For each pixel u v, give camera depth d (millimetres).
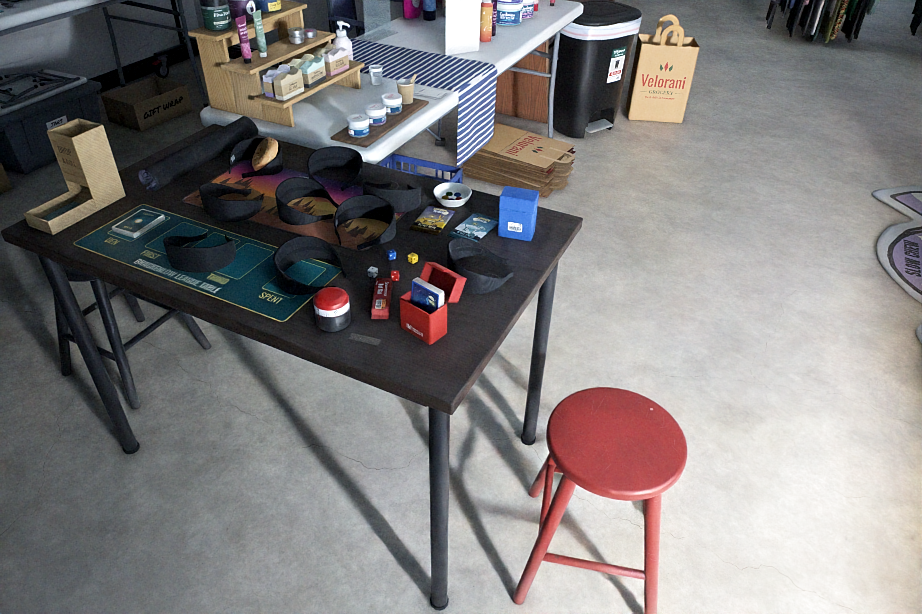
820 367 2231
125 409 2009
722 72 4564
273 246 1392
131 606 1531
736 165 3426
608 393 1485
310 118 1922
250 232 1433
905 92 4363
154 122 3630
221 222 1463
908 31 5541
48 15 2833
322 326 1176
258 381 2118
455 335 1182
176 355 2203
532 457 1905
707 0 6153
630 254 2745
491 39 2560
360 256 1371
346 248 1391
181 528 1696
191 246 1385
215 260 1305
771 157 3513
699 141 3648
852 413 2067
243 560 1631
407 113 1946
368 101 2034
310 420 1994
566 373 2180
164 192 1562
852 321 2431
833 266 2713
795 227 2950
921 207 3101
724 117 3929
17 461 1846
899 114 4051
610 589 1595
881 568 1651
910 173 3410
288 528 1705
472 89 2189
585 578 1616
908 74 4656
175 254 1291
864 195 3206
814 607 1568
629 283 2584
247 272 1317
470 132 2278
